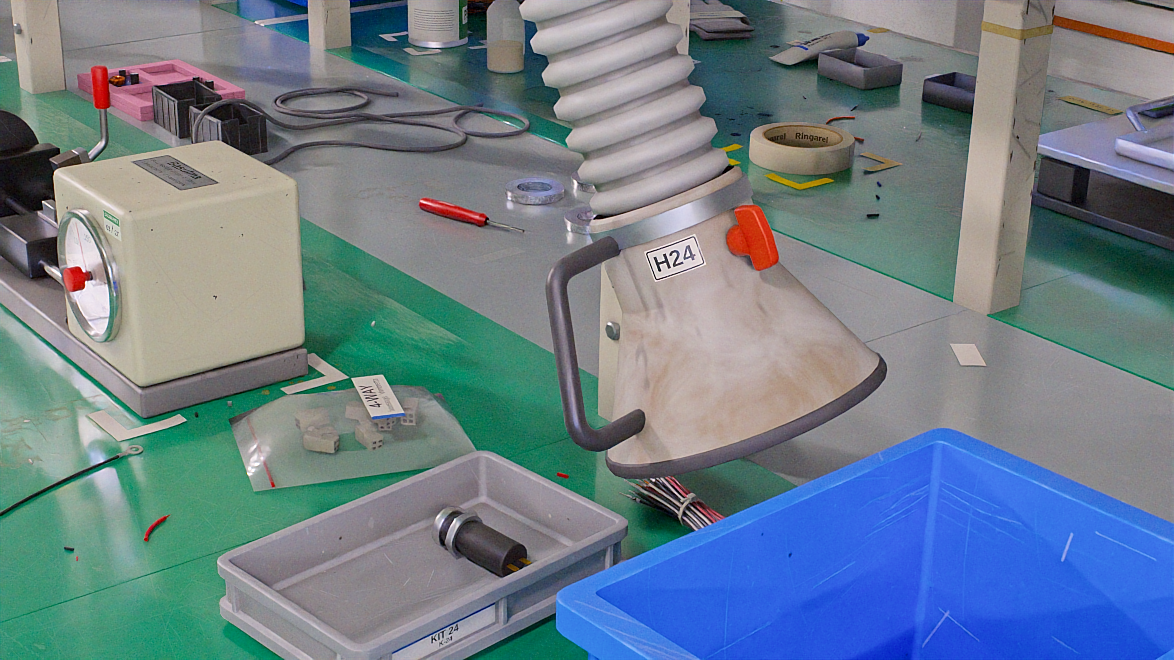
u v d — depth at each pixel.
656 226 0.971
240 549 0.982
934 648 0.921
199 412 1.233
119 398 1.245
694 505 1.087
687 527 1.097
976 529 0.879
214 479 1.142
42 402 1.243
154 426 1.210
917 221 1.636
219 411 1.235
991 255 1.412
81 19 2.311
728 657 0.823
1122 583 0.819
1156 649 0.814
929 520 0.899
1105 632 0.834
